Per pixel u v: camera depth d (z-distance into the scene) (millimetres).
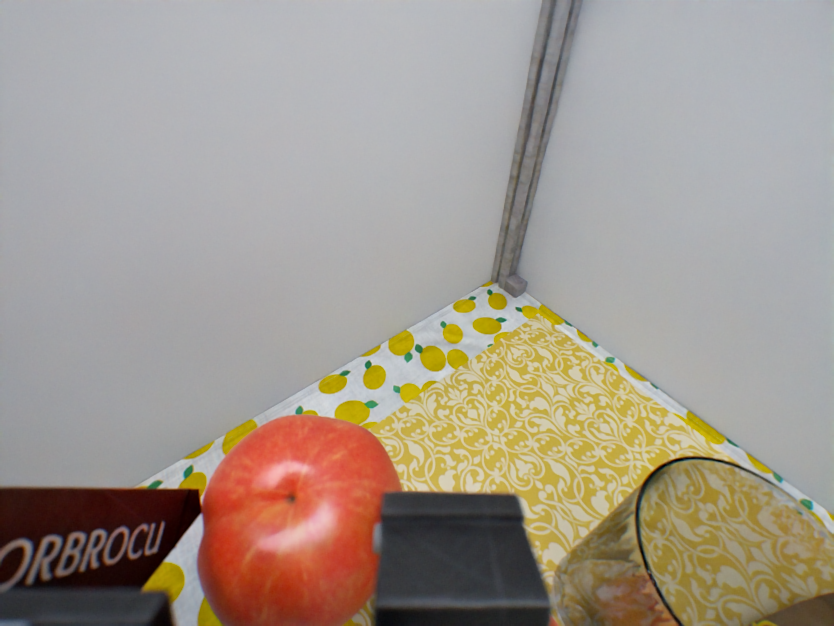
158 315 215
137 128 160
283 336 286
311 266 263
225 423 303
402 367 357
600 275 336
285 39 174
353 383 345
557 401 330
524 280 416
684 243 266
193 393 264
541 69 276
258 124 188
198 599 235
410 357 365
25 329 178
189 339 236
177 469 291
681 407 329
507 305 414
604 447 302
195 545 256
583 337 383
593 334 375
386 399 333
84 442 233
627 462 294
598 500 274
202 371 258
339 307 306
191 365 249
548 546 254
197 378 259
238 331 257
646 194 272
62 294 179
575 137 295
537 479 284
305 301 279
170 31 148
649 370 341
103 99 148
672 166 250
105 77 145
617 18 237
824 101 184
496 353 367
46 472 229
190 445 293
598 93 267
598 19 245
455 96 253
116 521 104
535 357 363
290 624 118
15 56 128
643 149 260
